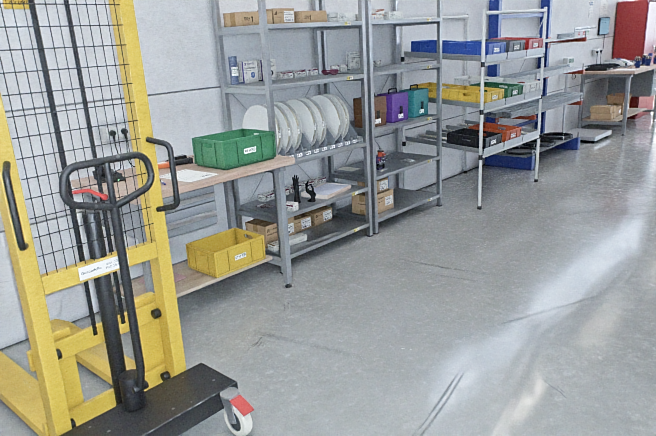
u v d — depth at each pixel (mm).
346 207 5292
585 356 2967
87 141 3539
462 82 6138
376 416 2591
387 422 2548
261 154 3619
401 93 5014
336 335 3301
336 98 4533
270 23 4110
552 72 7191
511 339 3160
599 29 9027
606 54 9483
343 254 4505
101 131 3555
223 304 3771
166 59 3832
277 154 3965
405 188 5949
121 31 2233
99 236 2276
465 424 2509
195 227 3298
